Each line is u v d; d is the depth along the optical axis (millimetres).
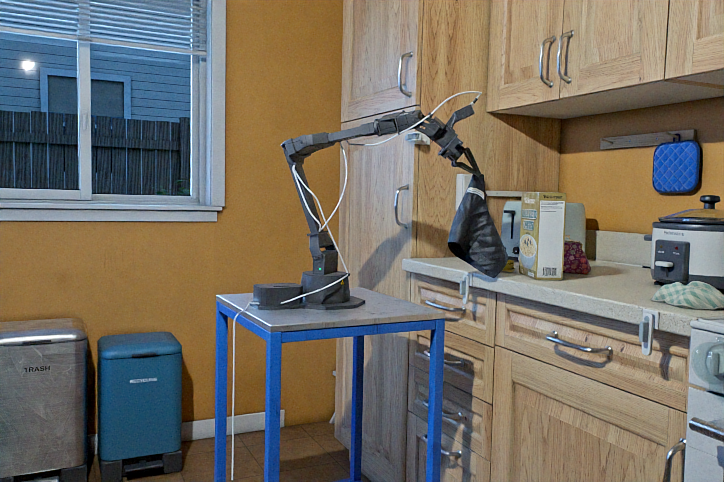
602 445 1352
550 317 1487
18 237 2543
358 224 2436
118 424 2444
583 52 1762
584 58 1761
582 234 2045
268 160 2954
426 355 1908
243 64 2874
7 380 2274
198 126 2954
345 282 1699
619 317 1261
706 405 1072
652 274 1529
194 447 2807
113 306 2712
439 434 1651
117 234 2698
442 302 1906
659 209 1930
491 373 1692
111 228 2686
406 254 2099
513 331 1621
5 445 2287
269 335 1424
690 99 1808
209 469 2588
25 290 2567
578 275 1697
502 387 1650
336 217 3121
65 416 2363
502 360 1649
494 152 2182
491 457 1696
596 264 2007
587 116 2187
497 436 1672
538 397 1538
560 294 1407
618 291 1410
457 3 2077
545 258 1571
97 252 2669
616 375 1314
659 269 1473
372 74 2317
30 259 2567
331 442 2896
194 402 2888
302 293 1669
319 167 3064
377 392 2302
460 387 1823
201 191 2932
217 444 1837
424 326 1608
